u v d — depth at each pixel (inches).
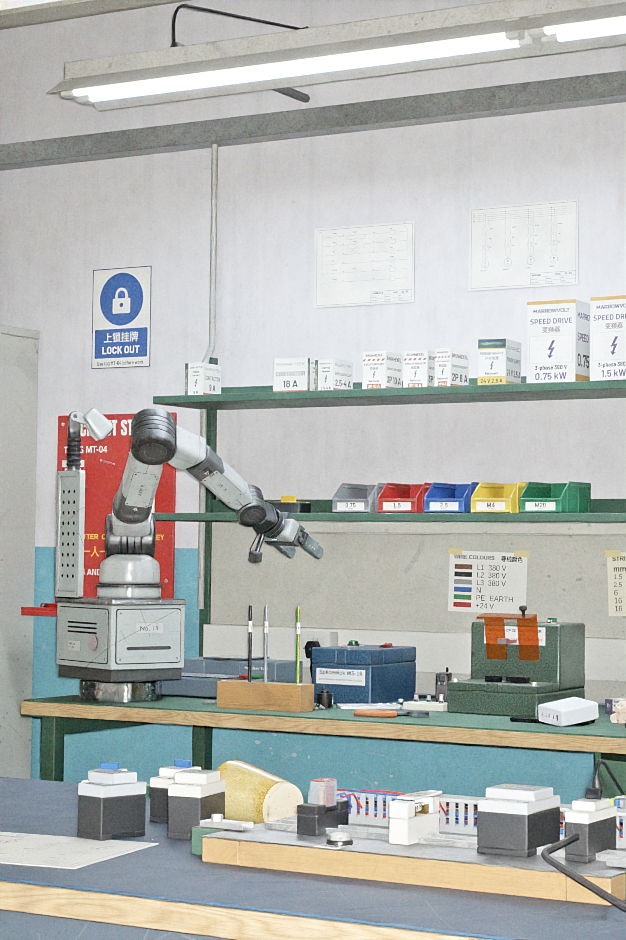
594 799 85.00
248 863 88.74
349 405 200.58
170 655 183.07
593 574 186.75
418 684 195.57
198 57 183.66
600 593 186.32
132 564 182.54
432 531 186.69
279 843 87.94
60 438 221.05
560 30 165.15
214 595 208.09
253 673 190.83
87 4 221.62
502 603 191.33
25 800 110.99
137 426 173.53
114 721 192.43
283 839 89.06
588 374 181.94
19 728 220.04
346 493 193.40
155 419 173.47
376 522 189.78
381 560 198.23
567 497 180.20
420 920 76.33
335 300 204.88
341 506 190.76
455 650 192.15
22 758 220.44
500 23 167.22
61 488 187.50
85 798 96.58
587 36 166.87
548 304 180.52
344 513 189.77
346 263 204.40
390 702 183.74
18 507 220.28
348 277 204.21
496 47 170.99
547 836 86.33
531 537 190.11
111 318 219.23
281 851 87.90
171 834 97.03
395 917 76.89
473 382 194.13
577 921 76.56
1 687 217.44
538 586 189.53
